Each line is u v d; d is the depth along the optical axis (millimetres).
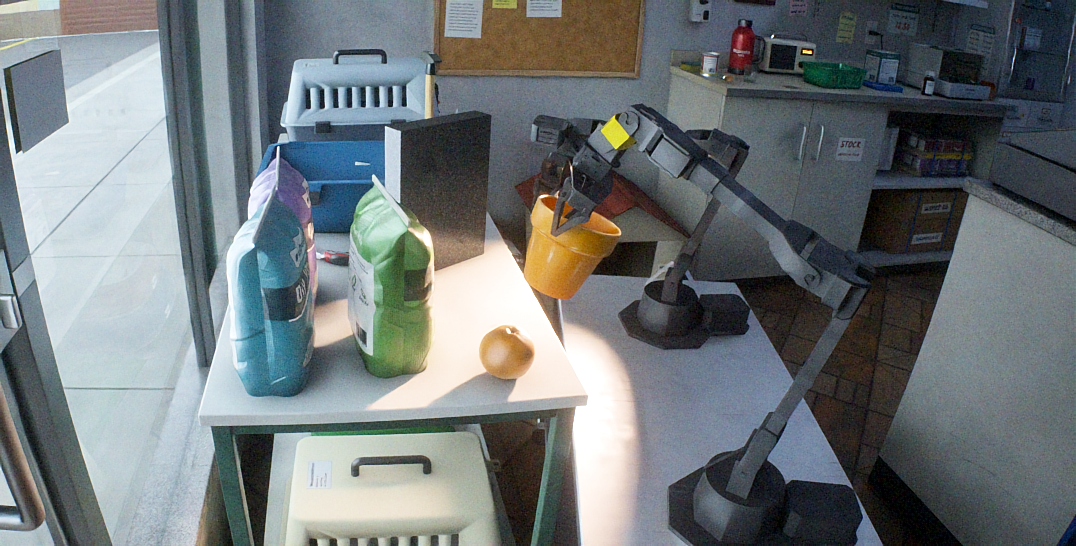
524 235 3028
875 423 1878
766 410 1153
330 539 1353
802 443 1058
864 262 735
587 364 1315
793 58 2693
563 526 1315
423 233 962
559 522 1326
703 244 2599
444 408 959
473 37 2666
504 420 1001
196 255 1589
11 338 661
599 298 1573
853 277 695
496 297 1268
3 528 553
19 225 655
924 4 2819
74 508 756
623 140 863
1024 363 1149
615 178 2658
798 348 2319
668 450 1066
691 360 1319
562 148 906
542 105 2815
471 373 1036
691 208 2671
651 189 3016
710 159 831
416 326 996
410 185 1255
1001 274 1226
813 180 2554
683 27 2752
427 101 1877
